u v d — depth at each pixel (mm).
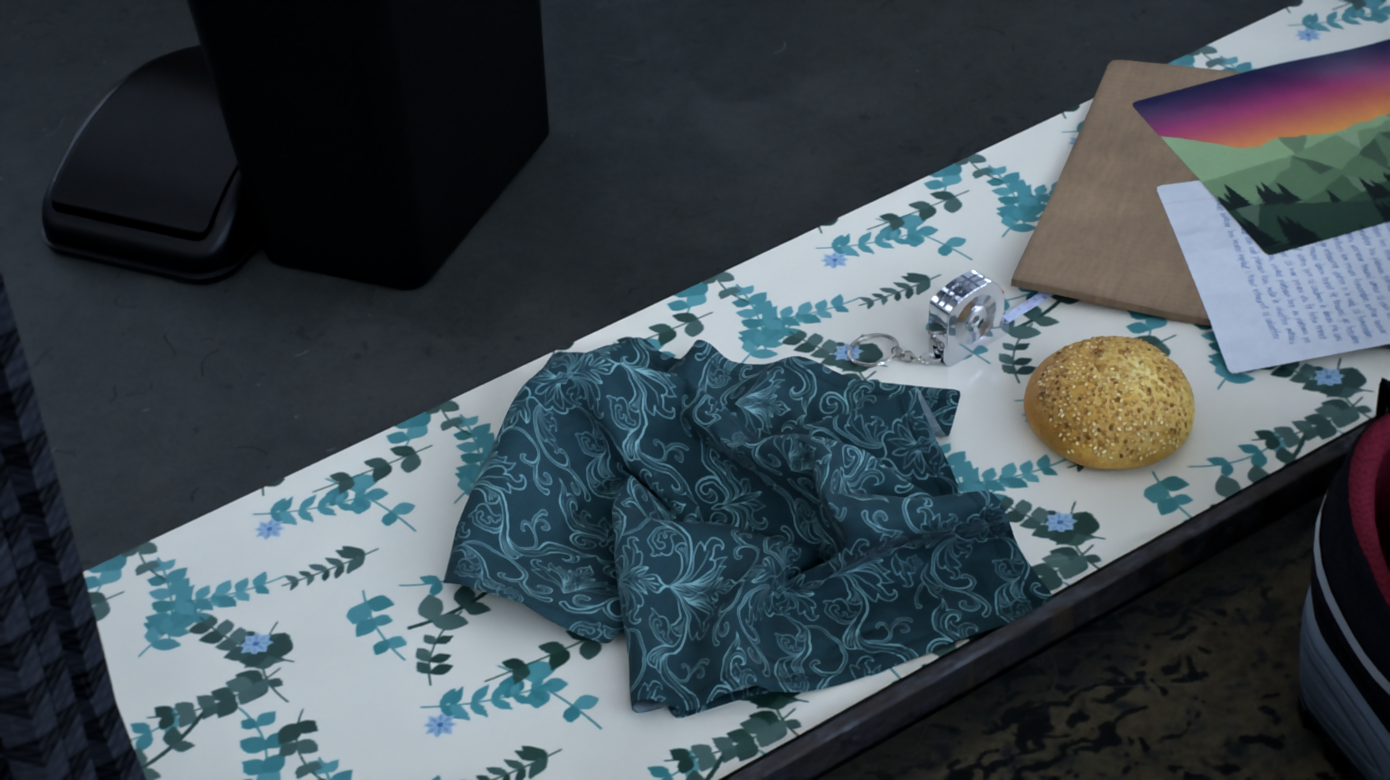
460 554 1166
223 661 1159
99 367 2594
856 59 2896
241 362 2581
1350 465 1009
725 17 2985
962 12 2950
